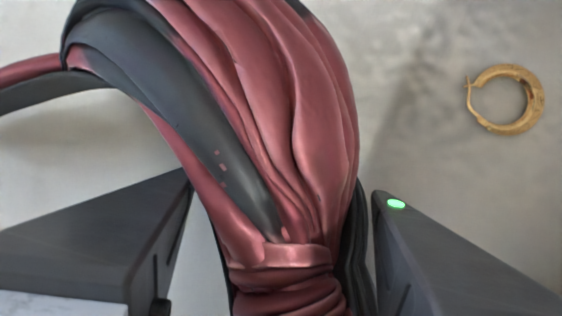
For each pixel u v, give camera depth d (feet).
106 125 0.544
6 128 0.548
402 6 0.539
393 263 0.334
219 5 0.346
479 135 0.528
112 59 0.359
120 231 0.285
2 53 0.553
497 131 0.520
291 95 0.355
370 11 0.540
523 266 0.519
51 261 0.243
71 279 0.235
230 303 0.386
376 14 0.539
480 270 0.297
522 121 0.517
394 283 0.326
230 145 0.345
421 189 0.527
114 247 0.265
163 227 0.305
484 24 0.534
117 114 0.544
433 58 0.534
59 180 0.542
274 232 0.357
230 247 0.365
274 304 0.357
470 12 0.536
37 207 0.541
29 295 0.239
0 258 0.241
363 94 0.535
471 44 0.534
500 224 0.522
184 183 0.382
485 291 0.271
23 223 0.279
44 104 0.547
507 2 0.535
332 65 0.389
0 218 0.542
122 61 0.357
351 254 0.405
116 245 0.268
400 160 0.530
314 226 0.370
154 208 0.325
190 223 0.534
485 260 0.313
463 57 0.533
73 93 0.504
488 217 0.523
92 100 0.546
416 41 0.536
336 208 0.381
